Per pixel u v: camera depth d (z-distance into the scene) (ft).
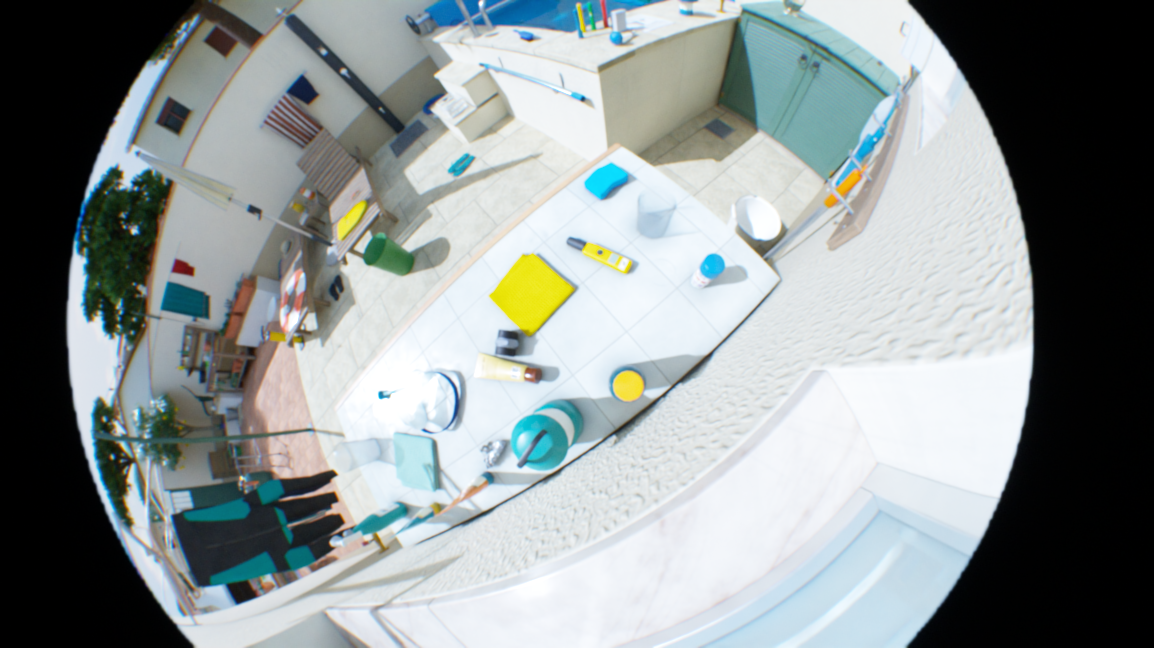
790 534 0.372
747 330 1.319
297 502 2.485
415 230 6.416
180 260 3.625
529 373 1.671
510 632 0.495
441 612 0.564
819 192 3.531
